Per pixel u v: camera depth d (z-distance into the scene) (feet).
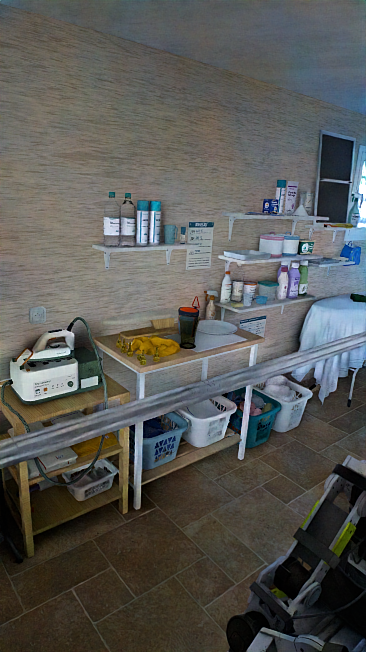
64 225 6.925
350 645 2.961
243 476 8.774
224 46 6.735
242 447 9.167
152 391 9.192
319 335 11.203
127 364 6.908
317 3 4.975
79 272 7.331
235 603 5.975
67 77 6.284
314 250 11.448
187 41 6.612
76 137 6.633
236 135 8.637
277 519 7.635
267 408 9.684
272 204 9.479
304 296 10.675
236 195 9.106
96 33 6.353
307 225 10.864
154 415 1.692
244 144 8.839
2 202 6.228
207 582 6.289
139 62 6.913
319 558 2.392
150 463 7.870
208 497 8.102
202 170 8.353
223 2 5.140
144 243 7.541
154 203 7.466
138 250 7.290
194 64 7.561
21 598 5.833
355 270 13.100
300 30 5.851
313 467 9.198
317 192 10.578
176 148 7.836
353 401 12.371
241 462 9.235
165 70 7.244
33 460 6.389
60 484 6.334
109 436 7.129
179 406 1.769
